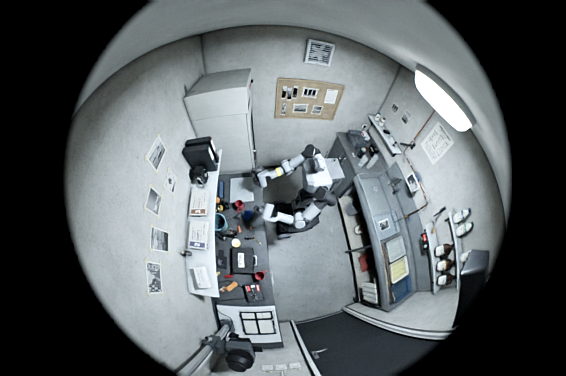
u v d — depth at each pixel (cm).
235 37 84.4
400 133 149.3
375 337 54.4
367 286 129.3
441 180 91.8
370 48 97.9
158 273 41.2
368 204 154.9
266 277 113.5
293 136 218.5
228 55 100.3
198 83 93.1
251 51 102.4
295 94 155.6
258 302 98.7
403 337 31.6
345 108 179.8
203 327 53.0
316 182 107.2
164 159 66.2
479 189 38.5
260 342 70.4
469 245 39.4
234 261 112.3
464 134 52.7
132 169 37.8
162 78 47.7
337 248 211.3
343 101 169.3
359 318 105.7
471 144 45.7
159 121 56.7
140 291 22.4
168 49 39.9
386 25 7.4
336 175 110.9
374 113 187.5
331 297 166.5
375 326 73.8
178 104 75.0
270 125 194.2
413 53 13.4
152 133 51.8
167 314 30.2
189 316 47.0
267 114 177.4
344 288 174.7
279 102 163.2
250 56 107.2
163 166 65.2
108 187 21.9
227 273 110.0
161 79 47.1
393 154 165.1
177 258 64.6
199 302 67.9
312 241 215.2
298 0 8.1
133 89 27.6
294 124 198.4
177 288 51.6
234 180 161.8
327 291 172.3
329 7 9.0
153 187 54.6
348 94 159.4
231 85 88.3
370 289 123.0
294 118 187.3
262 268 117.8
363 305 135.4
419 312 48.5
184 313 44.3
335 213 243.6
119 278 14.3
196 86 89.5
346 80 141.1
